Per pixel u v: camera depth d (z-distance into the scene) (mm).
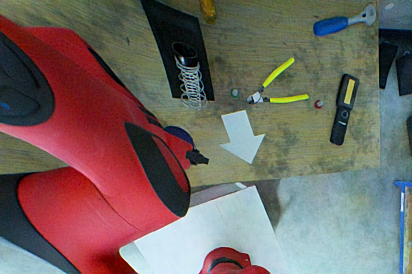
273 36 784
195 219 986
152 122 393
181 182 363
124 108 333
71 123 273
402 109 1932
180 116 761
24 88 262
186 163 520
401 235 2163
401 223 2130
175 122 762
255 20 760
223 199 999
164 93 735
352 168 993
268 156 877
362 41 873
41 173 325
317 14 808
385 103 1874
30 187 314
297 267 2016
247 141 841
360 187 2001
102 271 352
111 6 680
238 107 805
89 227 323
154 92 728
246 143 842
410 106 1947
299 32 804
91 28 678
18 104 262
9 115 264
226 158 835
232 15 742
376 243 2208
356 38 864
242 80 788
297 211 1883
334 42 844
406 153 2052
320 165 947
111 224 328
